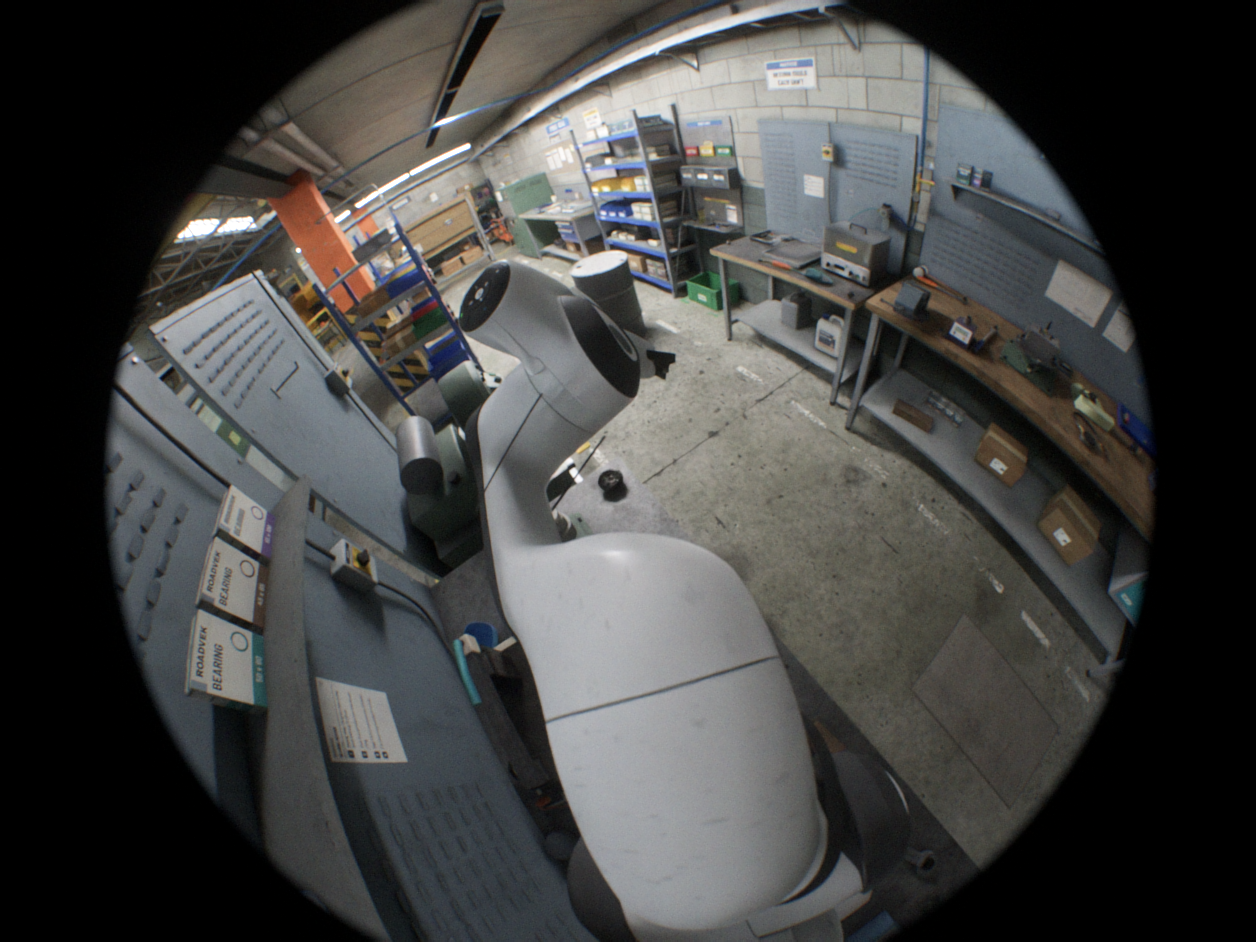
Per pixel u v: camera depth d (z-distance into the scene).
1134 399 0.462
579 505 1.024
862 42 0.551
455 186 5.828
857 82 0.765
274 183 1.054
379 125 1.576
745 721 0.094
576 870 0.119
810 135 1.242
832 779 0.099
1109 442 0.527
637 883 0.065
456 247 6.970
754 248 1.934
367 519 0.838
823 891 0.075
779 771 0.084
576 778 0.095
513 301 0.242
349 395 1.053
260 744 0.174
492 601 0.911
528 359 0.260
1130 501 0.400
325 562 0.564
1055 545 0.950
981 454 1.336
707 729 0.091
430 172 5.233
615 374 0.265
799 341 2.219
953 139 0.638
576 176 3.557
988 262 0.922
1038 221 0.555
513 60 1.482
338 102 0.830
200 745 0.116
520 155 4.158
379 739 0.400
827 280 1.563
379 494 0.992
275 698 0.207
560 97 2.102
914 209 1.076
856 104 0.880
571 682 0.113
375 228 5.409
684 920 0.053
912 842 0.319
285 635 0.251
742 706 0.097
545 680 0.124
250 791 0.137
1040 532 1.039
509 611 0.180
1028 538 1.059
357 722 0.383
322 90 0.619
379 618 0.643
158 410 0.217
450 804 0.413
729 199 2.181
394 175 4.282
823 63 0.790
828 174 1.376
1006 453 1.199
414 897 0.193
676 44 1.054
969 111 0.471
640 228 3.203
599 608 0.124
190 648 0.147
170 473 0.228
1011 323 0.987
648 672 0.105
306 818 0.130
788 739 0.094
